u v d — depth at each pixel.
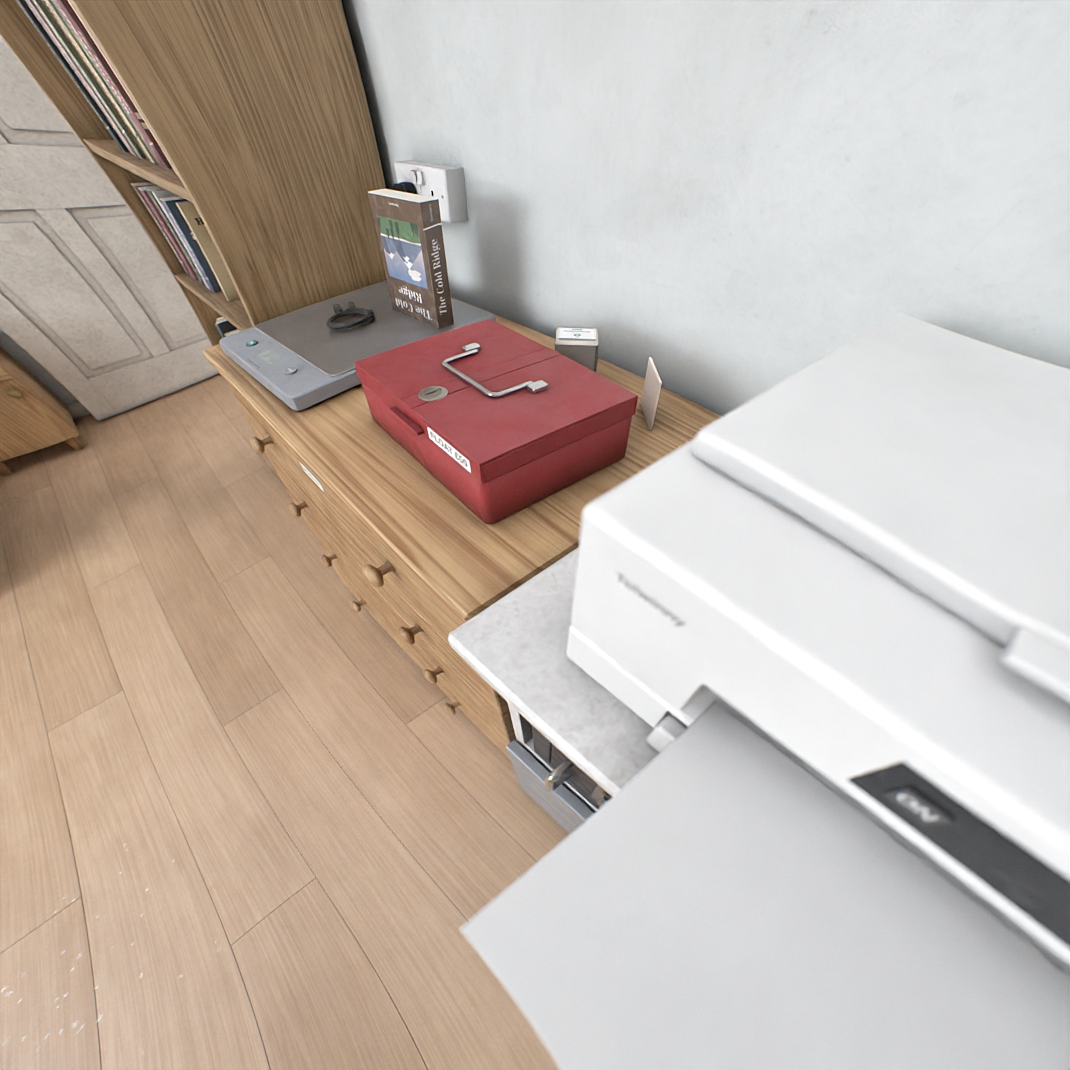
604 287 0.626
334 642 1.324
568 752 0.301
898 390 0.248
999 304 0.342
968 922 0.187
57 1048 0.778
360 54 0.648
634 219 0.524
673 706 0.263
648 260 0.551
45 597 1.384
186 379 2.199
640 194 0.497
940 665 0.159
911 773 0.151
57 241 1.613
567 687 0.327
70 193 1.563
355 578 1.022
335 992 0.810
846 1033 0.166
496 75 0.518
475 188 0.659
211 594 1.413
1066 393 0.258
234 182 0.633
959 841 0.153
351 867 0.950
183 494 1.708
